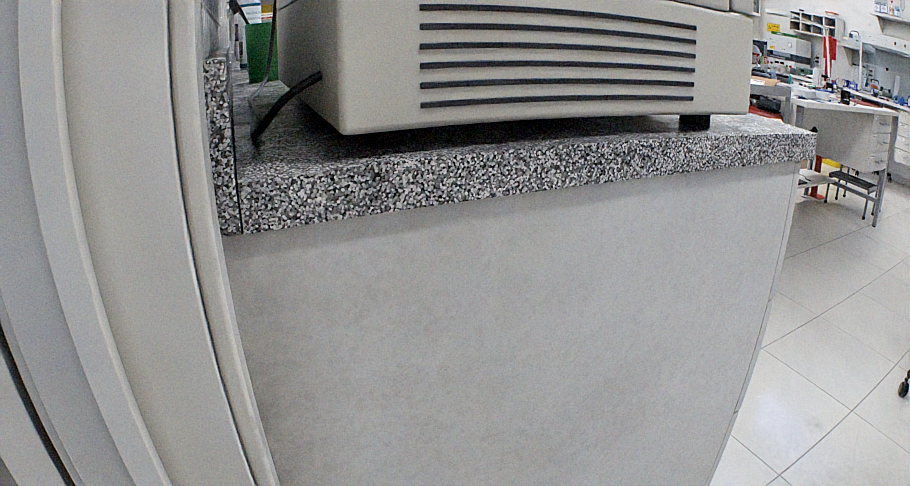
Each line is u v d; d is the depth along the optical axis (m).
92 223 0.177
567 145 0.362
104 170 0.173
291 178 0.296
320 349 0.345
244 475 0.245
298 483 0.377
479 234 0.363
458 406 0.410
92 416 0.200
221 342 0.223
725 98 0.429
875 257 2.319
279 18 0.598
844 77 4.383
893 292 1.936
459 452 0.430
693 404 0.562
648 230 0.427
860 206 3.159
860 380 1.394
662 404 0.531
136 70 0.166
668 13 0.373
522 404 0.438
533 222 0.377
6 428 0.182
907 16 3.355
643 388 0.504
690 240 0.455
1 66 0.137
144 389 0.208
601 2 0.348
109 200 0.177
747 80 0.434
